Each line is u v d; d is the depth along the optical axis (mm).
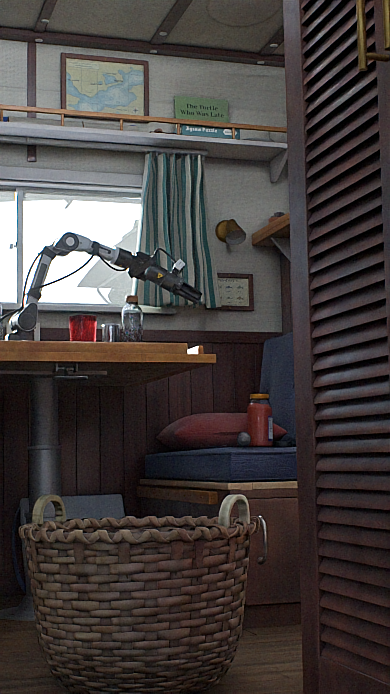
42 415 3133
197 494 2973
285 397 3580
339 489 1568
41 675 2197
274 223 3718
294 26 1726
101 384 3623
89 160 3785
